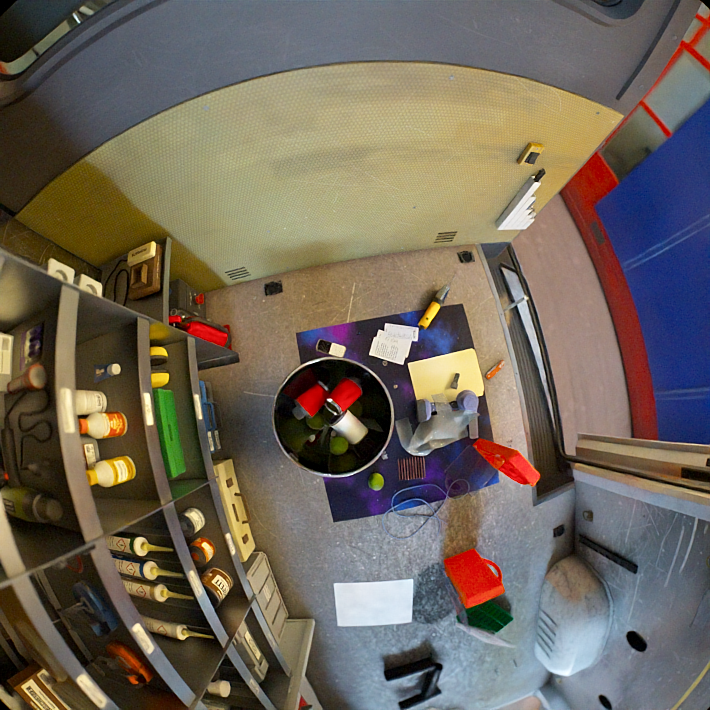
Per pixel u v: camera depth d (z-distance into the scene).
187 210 0.619
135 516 0.374
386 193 0.757
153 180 0.471
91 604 0.218
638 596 0.469
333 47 0.291
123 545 0.418
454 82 0.375
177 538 0.458
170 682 0.199
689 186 0.713
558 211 1.991
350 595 0.946
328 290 1.137
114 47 0.136
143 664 0.213
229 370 1.087
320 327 1.114
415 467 1.030
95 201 0.435
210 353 0.986
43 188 0.303
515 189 0.770
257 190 0.634
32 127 0.158
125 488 0.484
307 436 0.956
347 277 1.145
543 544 0.973
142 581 0.427
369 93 0.402
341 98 0.407
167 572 0.431
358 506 1.012
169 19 0.141
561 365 1.784
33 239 0.386
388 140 0.545
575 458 1.064
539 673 0.799
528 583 0.941
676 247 1.004
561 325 1.828
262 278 1.144
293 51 0.285
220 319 1.118
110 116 0.264
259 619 0.612
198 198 0.591
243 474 1.027
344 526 1.000
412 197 0.792
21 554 0.134
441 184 0.737
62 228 0.444
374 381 0.900
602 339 1.817
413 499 1.013
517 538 0.983
